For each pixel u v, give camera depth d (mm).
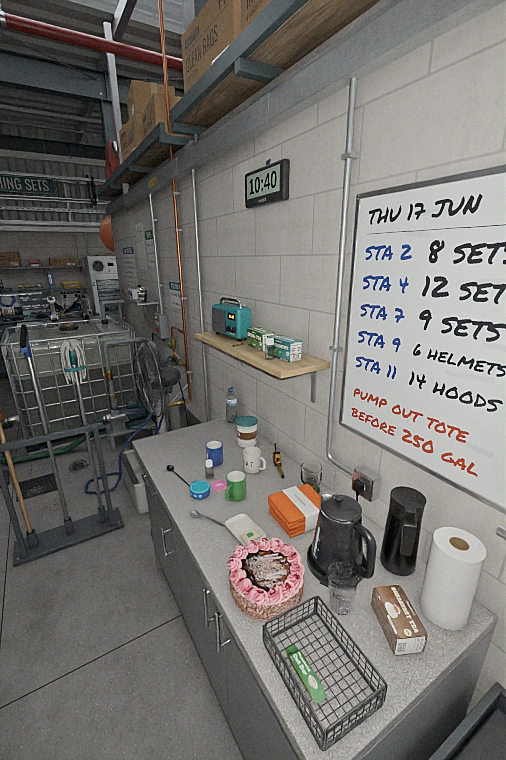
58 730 1415
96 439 2236
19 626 1825
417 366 988
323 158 1163
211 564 1096
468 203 798
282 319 1533
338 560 998
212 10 1404
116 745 1369
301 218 1310
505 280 763
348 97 1036
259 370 1787
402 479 1123
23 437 3789
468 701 1030
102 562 2212
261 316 1676
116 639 1760
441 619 891
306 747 680
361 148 1030
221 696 1330
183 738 1389
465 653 859
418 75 852
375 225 1023
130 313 4208
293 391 1560
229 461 1650
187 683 1572
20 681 1583
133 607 1923
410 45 828
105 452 3476
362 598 979
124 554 2271
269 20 1051
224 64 1298
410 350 999
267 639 838
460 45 763
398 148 931
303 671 784
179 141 2026
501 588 906
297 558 1017
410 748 853
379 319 1072
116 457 3386
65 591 2019
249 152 1518
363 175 1041
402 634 821
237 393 2058
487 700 919
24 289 5900
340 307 1194
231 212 1741
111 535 2429
